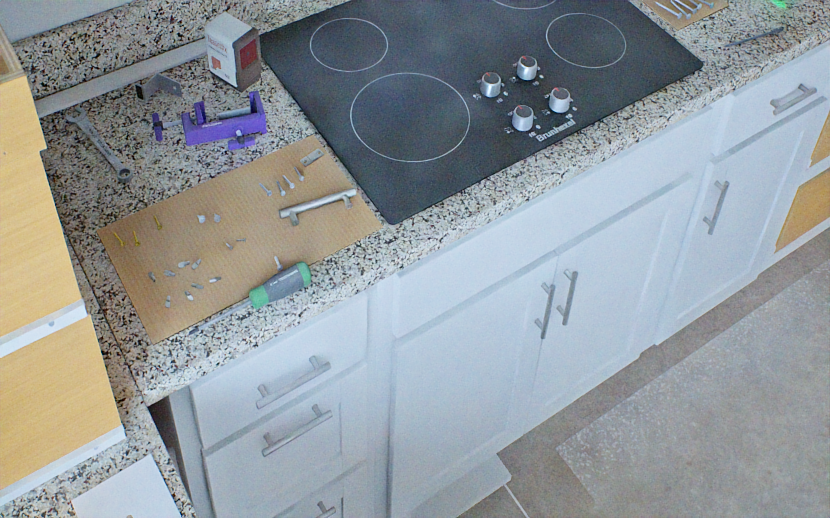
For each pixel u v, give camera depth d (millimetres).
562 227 1754
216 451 1500
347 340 1542
